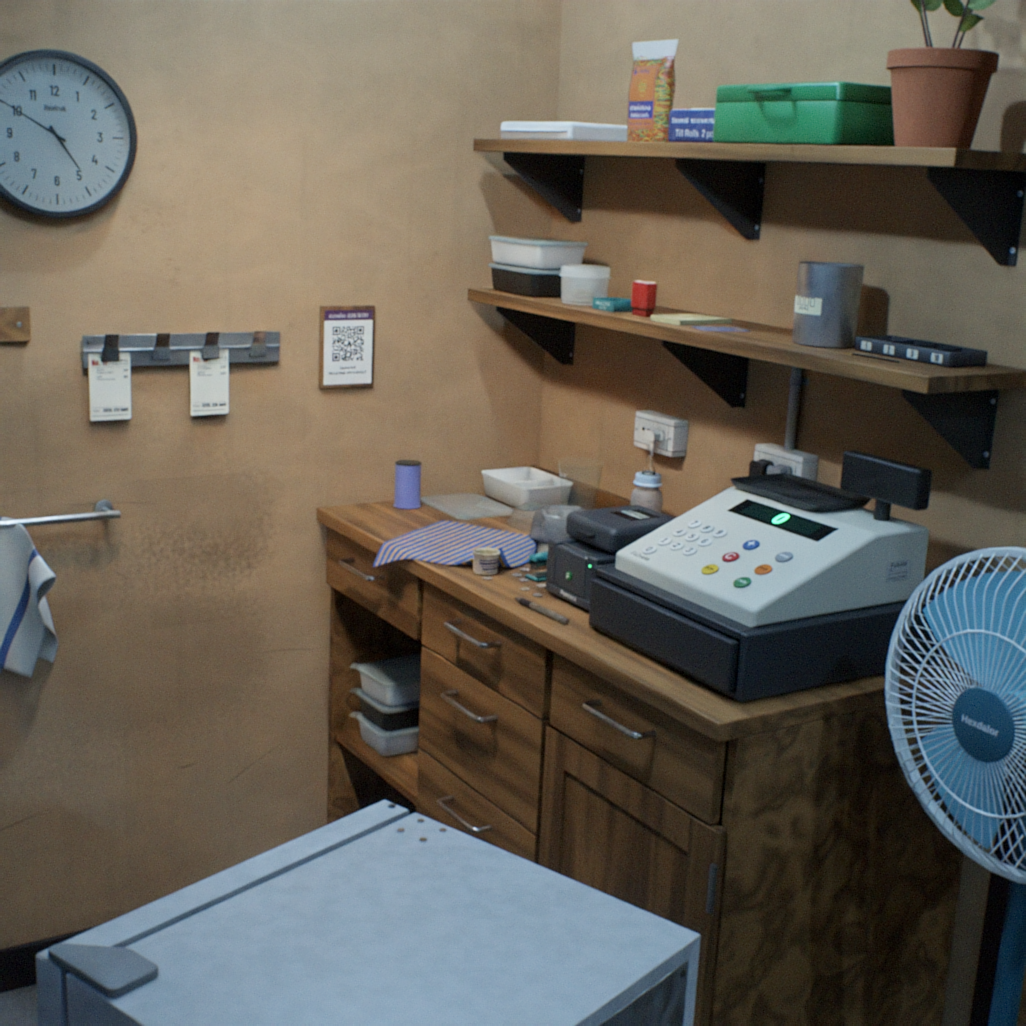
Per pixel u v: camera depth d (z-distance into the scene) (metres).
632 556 2.136
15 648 2.596
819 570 1.956
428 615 2.529
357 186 2.777
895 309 2.241
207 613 2.816
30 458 2.560
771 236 2.464
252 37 2.599
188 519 2.749
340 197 2.763
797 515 2.109
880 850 2.078
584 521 2.301
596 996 1.331
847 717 1.971
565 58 2.936
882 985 2.156
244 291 2.703
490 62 2.869
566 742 2.182
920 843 2.126
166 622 2.773
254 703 2.918
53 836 2.750
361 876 1.533
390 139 2.791
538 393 3.118
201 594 2.799
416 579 2.556
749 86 2.162
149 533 2.713
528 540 2.686
